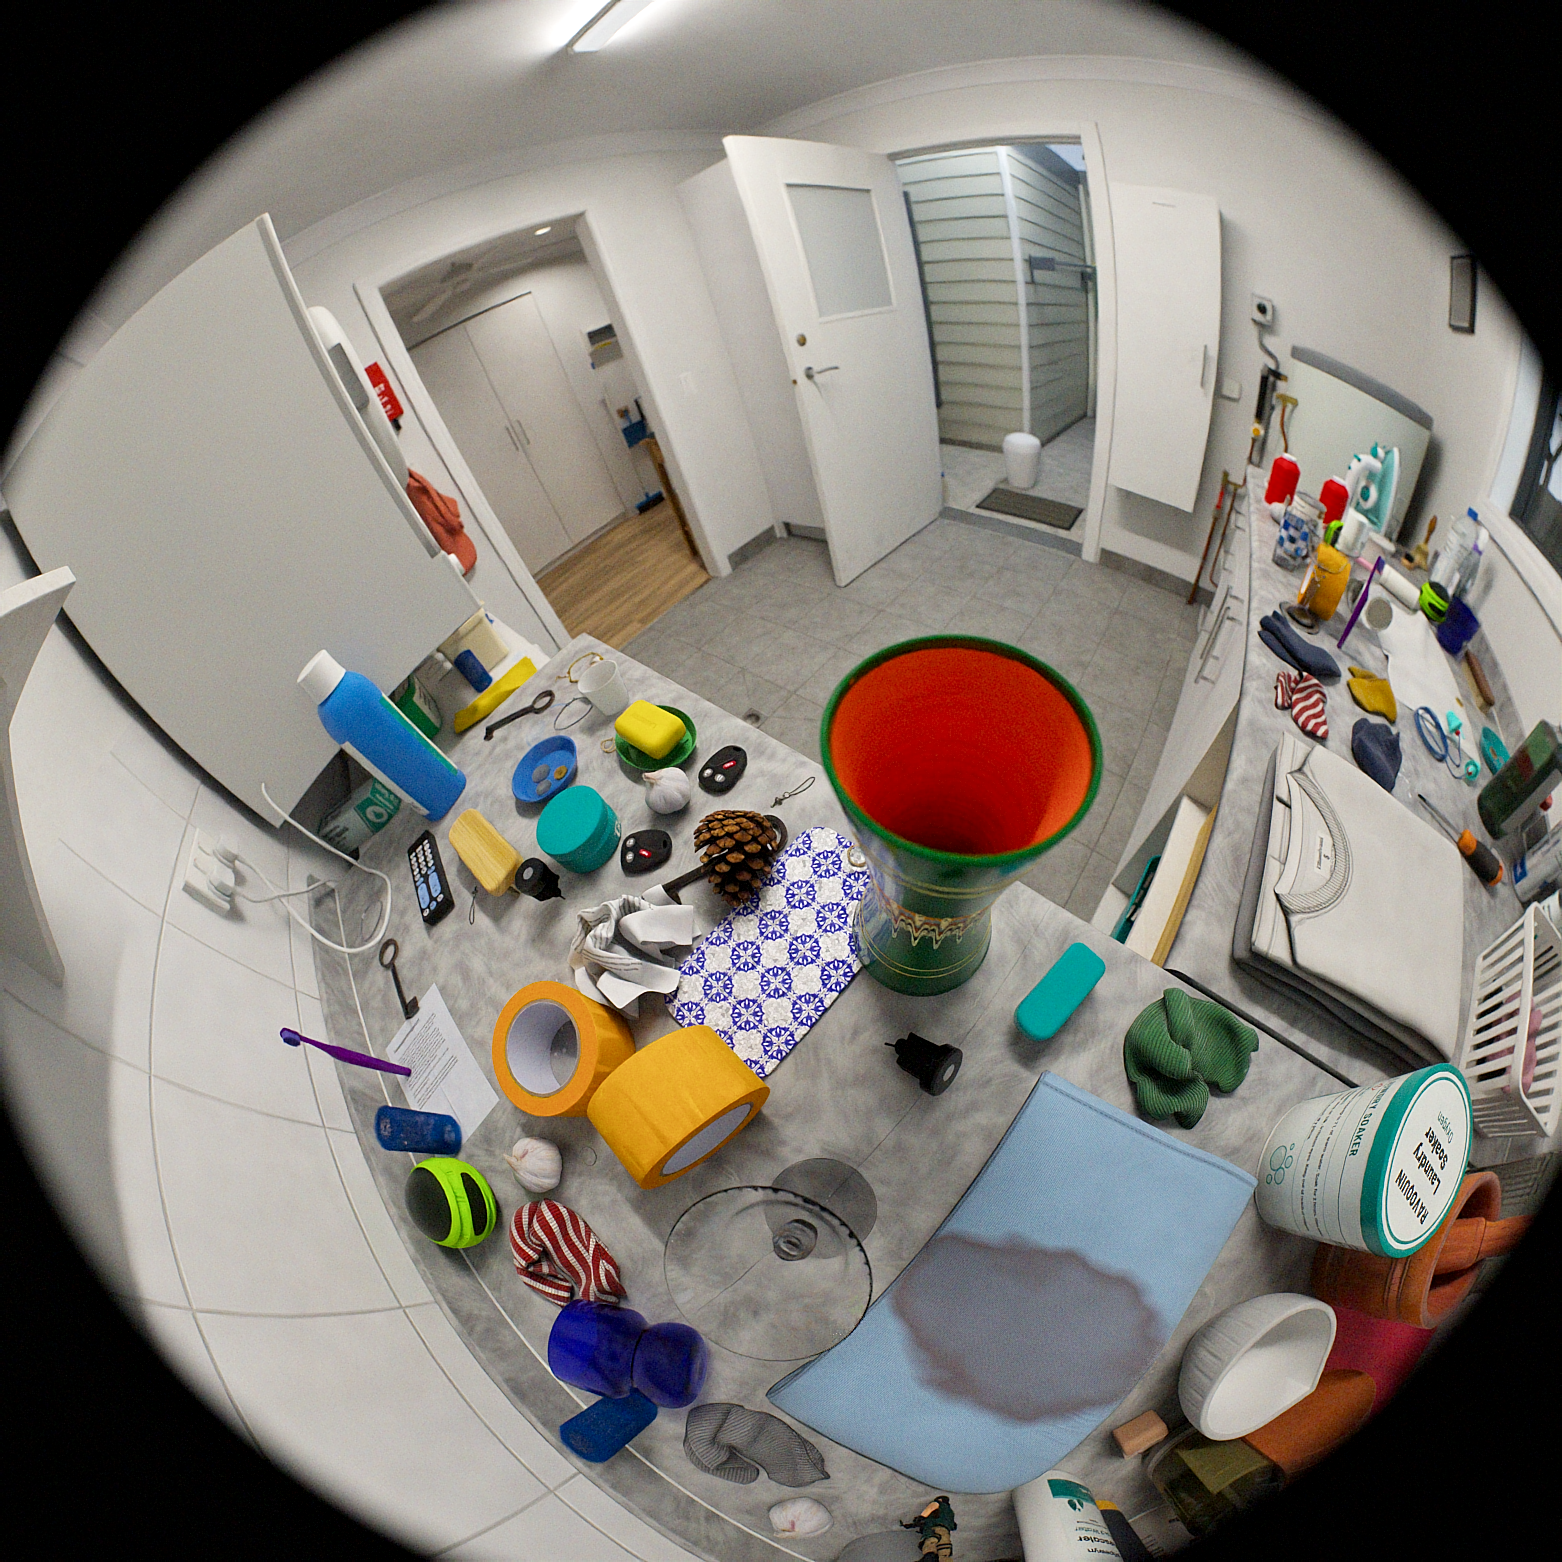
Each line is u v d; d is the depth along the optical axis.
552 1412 0.124
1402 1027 0.149
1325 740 0.351
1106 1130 0.238
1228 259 0.499
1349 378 0.361
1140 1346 0.107
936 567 2.171
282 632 0.399
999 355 2.333
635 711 0.536
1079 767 0.166
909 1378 0.150
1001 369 2.417
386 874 0.555
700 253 1.307
